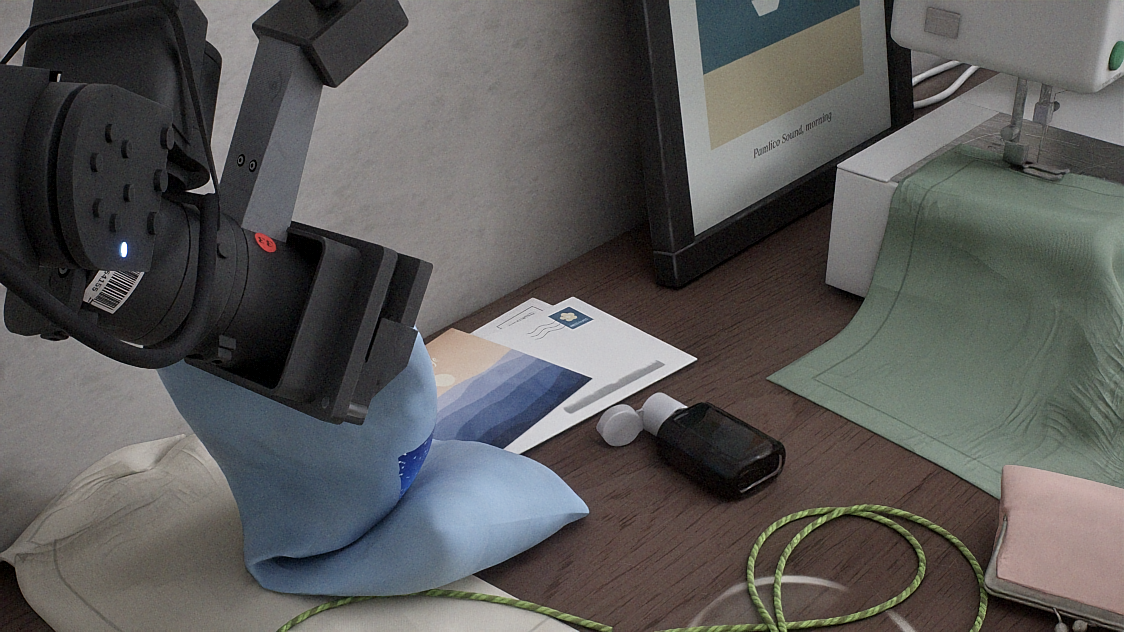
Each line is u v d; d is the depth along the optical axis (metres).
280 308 0.587
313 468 0.711
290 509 0.750
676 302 0.978
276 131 0.582
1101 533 0.714
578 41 0.976
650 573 0.744
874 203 0.941
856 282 0.972
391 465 0.711
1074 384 0.842
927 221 0.912
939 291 0.920
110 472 0.793
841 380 0.897
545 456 0.829
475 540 0.696
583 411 0.862
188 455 0.807
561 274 1.009
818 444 0.840
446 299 0.960
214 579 0.735
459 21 0.887
